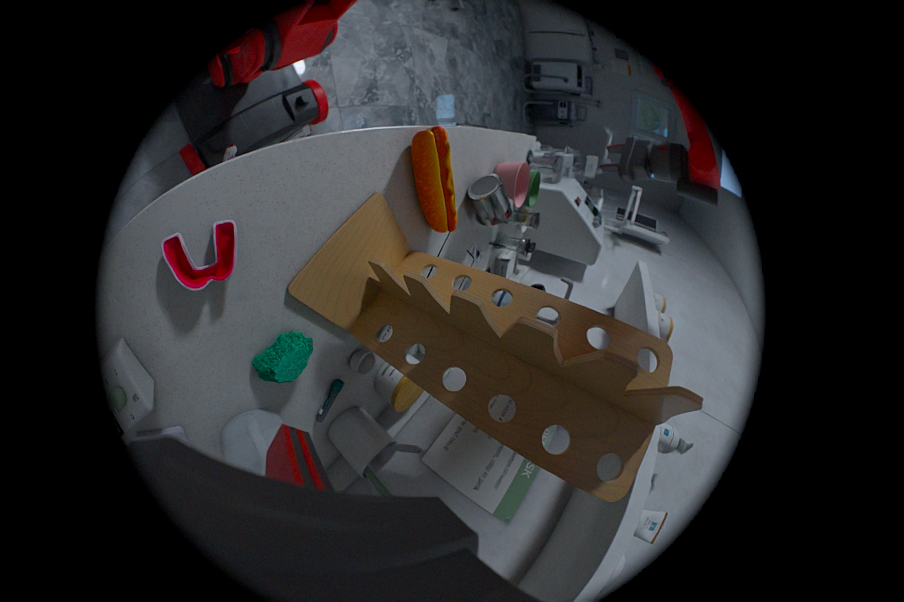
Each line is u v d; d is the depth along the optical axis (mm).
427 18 693
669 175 234
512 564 222
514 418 167
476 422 176
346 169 194
